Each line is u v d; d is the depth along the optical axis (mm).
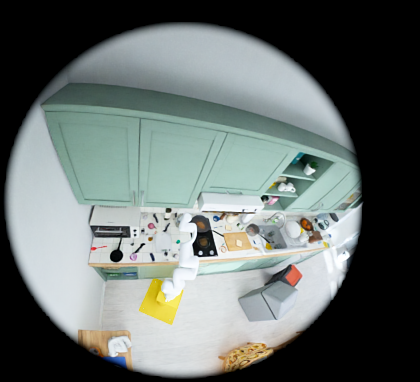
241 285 2422
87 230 1367
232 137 834
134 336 1714
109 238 1554
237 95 954
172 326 1880
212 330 1935
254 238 1961
